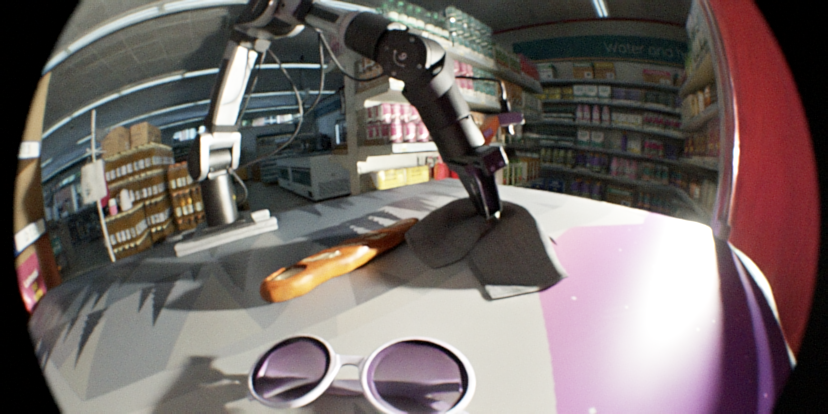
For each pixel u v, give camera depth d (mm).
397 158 1674
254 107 7649
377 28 221
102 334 90
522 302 209
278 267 285
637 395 89
